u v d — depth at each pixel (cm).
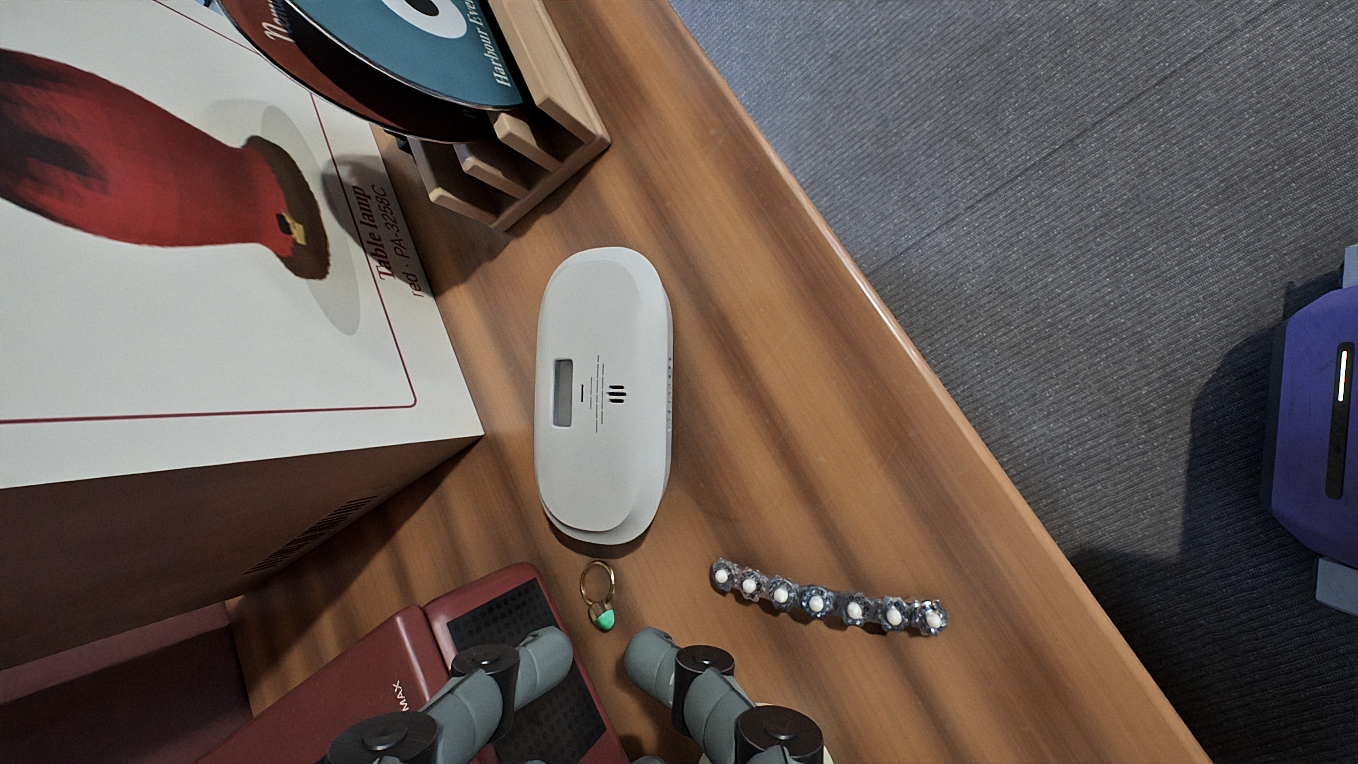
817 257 21.0
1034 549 17.5
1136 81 77.9
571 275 22.4
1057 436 79.6
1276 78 71.4
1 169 16.2
